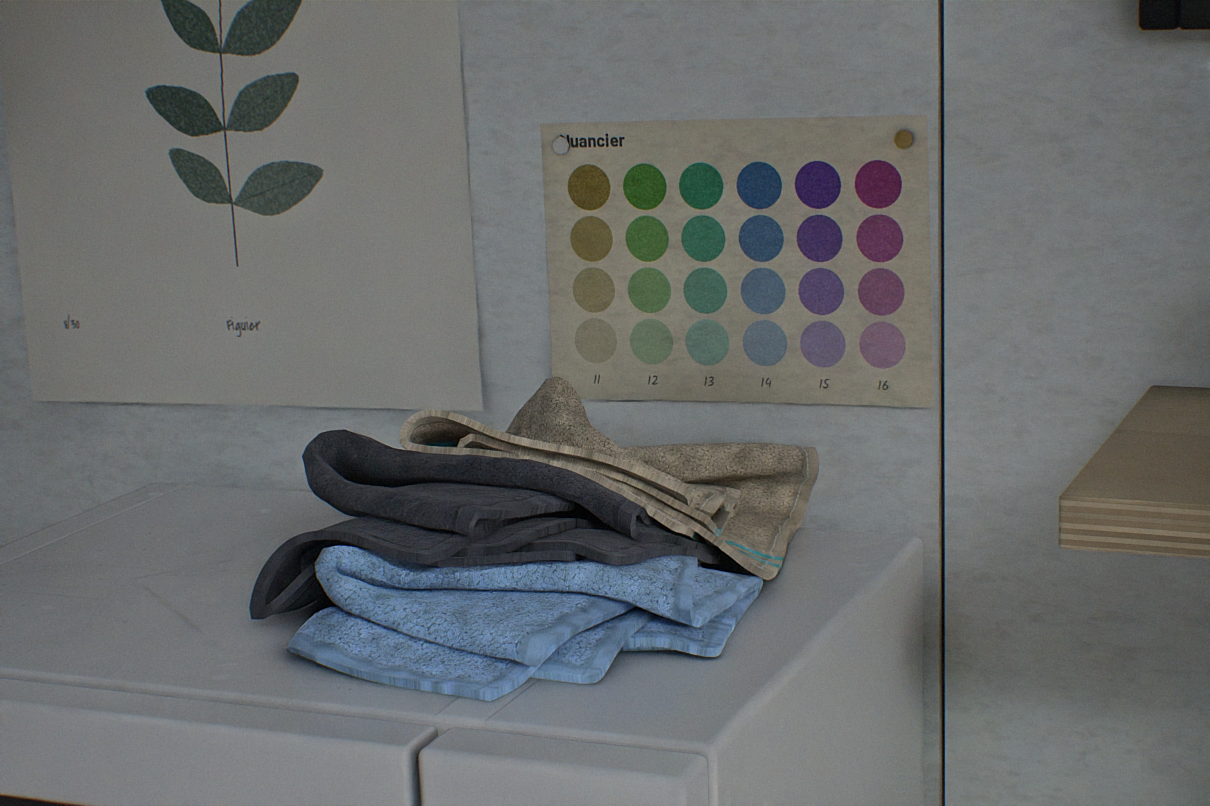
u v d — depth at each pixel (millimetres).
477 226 1250
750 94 1177
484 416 1271
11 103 1344
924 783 1218
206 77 1292
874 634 1092
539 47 1215
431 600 997
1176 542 906
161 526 1237
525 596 1001
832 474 1202
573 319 1236
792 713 974
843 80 1157
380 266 1273
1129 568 1153
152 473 1362
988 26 1124
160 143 1312
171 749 938
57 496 1391
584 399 1247
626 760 875
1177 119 1100
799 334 1191
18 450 1395
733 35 1174
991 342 1156
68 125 1332
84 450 1377
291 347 1305
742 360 1205
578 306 1234
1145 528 909
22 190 1353
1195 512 900
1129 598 1156
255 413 1327
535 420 1151
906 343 1170
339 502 1054
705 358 1213
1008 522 1171
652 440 1236
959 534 1182
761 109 1176
